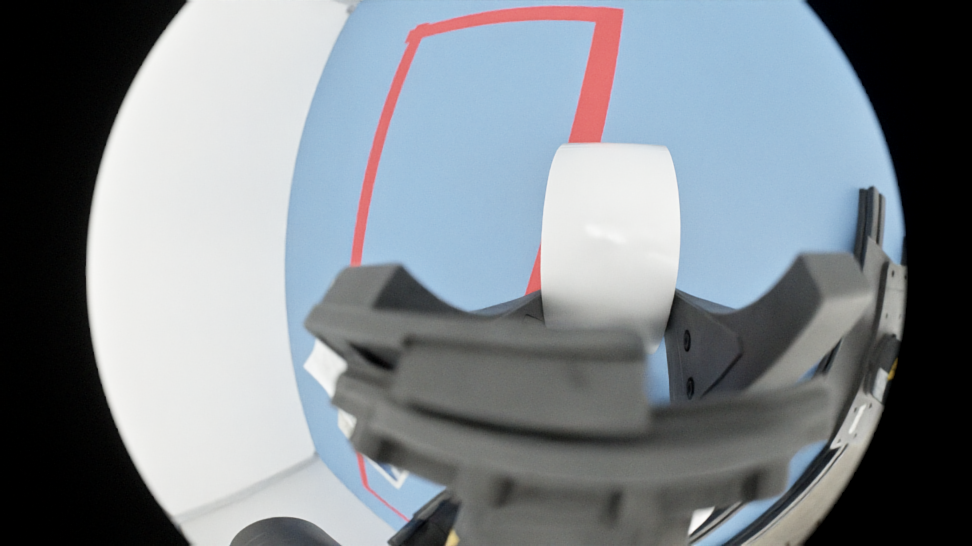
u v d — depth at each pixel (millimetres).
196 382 301
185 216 252
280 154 426
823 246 106
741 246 158
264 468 482
